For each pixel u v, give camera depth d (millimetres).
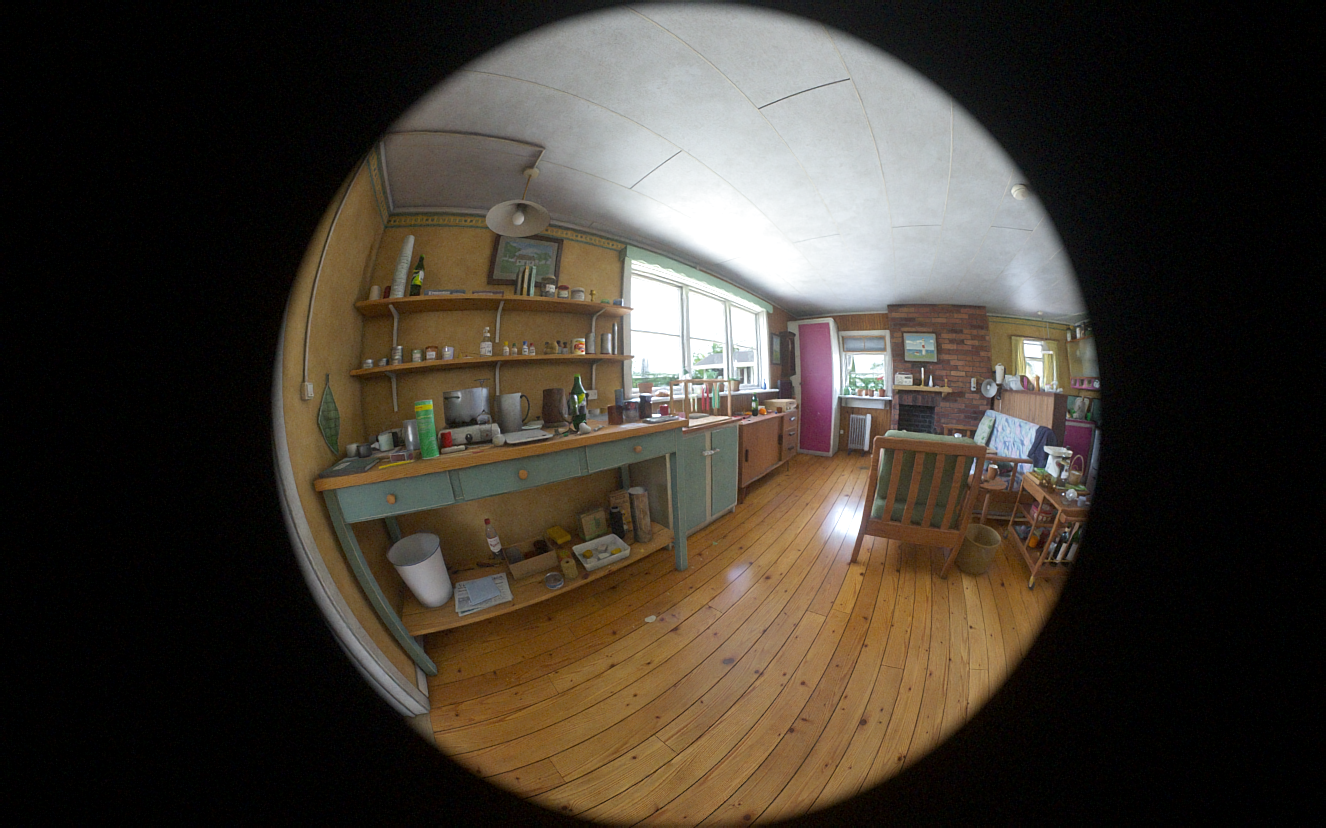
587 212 1205
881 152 520
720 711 494
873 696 380
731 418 1951
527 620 854
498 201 847
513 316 1162
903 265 1536
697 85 391
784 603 1035
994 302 1389
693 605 1095
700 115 550
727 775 230
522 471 732
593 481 1615
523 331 1219
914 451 1006
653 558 1516
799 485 2567
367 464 356
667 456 1517
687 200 1193
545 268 1235
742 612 1018
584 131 569
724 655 766
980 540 796
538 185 842
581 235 1367
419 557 645
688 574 1353
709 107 504
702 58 264
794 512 2008
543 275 1237
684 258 2032
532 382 1294
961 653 322
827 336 3244
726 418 1909
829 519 1800
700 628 935
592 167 816
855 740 235
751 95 420
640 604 1098
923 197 673
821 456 3511
